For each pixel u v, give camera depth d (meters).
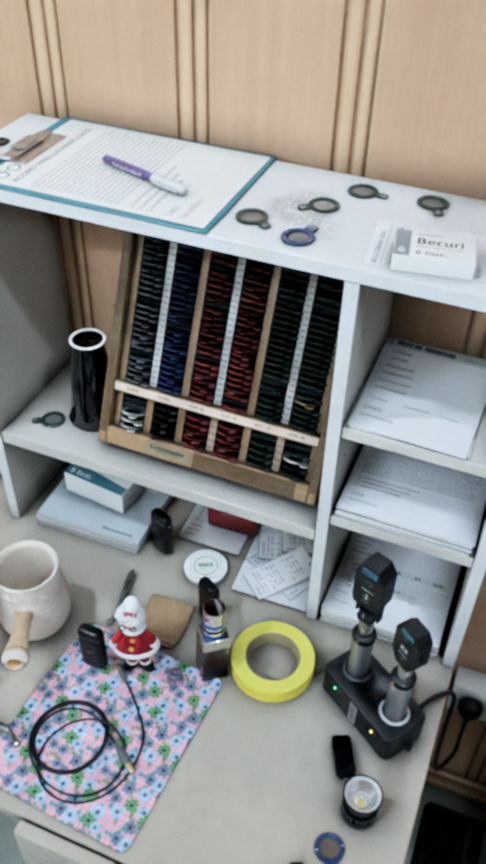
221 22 1.008
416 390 1.080
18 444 1.306
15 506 1.416
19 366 1.303
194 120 1.105
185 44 1.042
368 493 1.139
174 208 0.963
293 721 1.163
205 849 1.030
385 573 1.009
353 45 0.965
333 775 1.106
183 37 1.037
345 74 0.990
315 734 1.149
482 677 1.574
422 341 1.177
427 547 1.100
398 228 0.947
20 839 1.049
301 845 1.037
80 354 1.231
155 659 1.229
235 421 1.187
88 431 1.306
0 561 1.215
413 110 0.985
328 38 0.971
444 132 0.987
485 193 1.013
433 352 1.145
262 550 1.380
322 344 1.113
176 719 1.158
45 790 1.075
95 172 1.030
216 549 1.394
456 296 0.854
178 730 1.146
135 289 1.201
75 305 1.393
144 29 1.050
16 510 1.422
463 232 0.945
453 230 0.948
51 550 1.224
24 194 0.990
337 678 1.157
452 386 1.088
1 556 1.218
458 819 1.800
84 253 1.319
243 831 1.048
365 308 0.959
